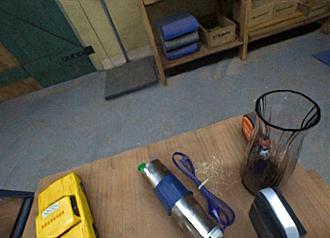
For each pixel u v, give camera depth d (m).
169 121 1.521
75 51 2.132
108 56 2.272
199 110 1.526
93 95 2.044
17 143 1.785
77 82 2.333
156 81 1.865
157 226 0.345
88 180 0.448
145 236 0.338
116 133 1.568
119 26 2.058
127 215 0.371
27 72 2.203
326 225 0.290
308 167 1.037
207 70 1.869
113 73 2.145
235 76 1.709
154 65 2.172
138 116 1.647
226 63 1.876
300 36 1.897
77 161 1.458
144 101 1.768
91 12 1.909
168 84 1.861
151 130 1.500
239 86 1.608
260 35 1.714
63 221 0.325
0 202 1.230
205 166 0.404
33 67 2.161
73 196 0.385
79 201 0.366
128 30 2.107
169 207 0.318
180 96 1.697
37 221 0.335
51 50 2.091
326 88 1.377
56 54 2.122
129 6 1.941
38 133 1.815
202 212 0.302
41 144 1.694
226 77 1.729
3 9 1.755
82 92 2.142
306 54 1.687
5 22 1.828
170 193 0.324
